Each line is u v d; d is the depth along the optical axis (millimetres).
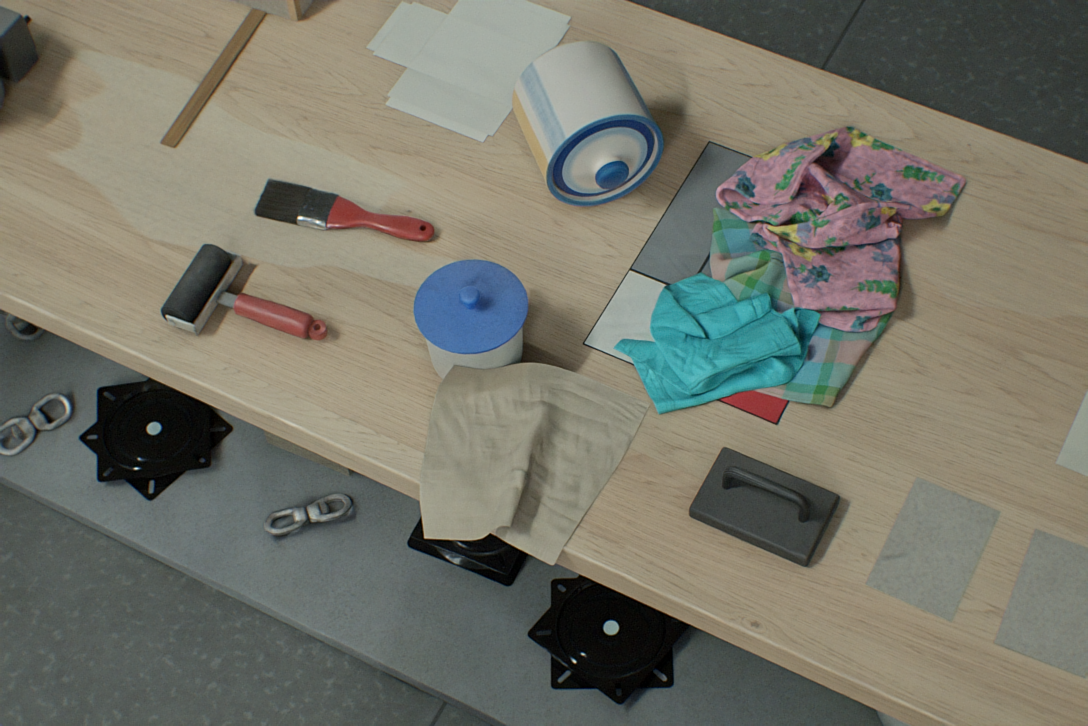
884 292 2078
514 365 2048
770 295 2104
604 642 2637
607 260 2162
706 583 1923
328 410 2058
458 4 2402
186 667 2873
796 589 1915
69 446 2871
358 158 2262
